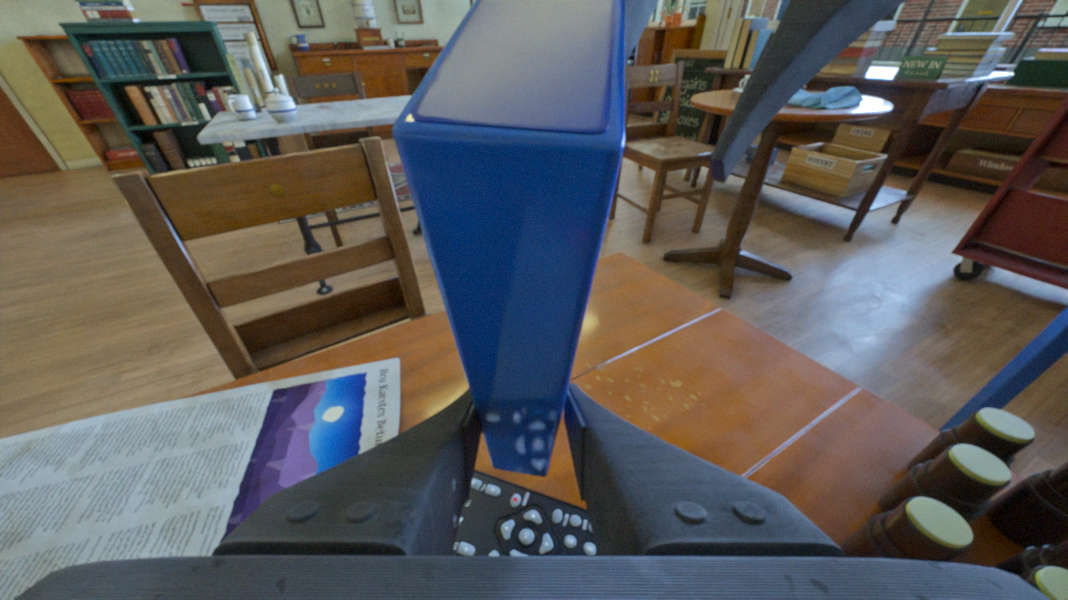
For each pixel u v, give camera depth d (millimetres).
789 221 2309
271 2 3778
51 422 1212
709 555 53
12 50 3232
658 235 2199
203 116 2882
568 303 63
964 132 3002
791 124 3718
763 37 2210
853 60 1869
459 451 94
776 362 312
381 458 78
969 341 1405
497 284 62
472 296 66
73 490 237
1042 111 2279
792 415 269
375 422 271
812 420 265
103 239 2360
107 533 215
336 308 837
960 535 153
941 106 1741
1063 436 1076
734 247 1769
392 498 63
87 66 2488
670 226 2296
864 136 3115
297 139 3207
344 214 2593
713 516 58
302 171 637
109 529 217
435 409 282
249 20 3720
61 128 3587
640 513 59
